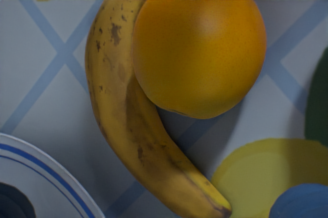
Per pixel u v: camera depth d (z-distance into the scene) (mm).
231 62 226
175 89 231
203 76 225
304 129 263
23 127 376
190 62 224
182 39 223
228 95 235
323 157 260
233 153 286
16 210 90
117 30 285
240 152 284
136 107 287
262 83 273
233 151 286
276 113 270
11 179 365
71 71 345
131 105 286
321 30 254
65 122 353
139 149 285
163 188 282
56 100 356
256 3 270
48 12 350
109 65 286
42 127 366
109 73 286
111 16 285
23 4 362
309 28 257
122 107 286
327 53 253
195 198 279
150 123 288
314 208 88
